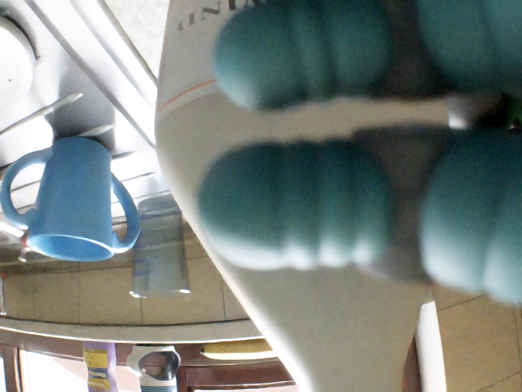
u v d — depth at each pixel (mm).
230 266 81
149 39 176
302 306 69
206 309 479
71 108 221
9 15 132
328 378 65
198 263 514
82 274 552
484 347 351
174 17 115
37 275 576
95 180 243
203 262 513
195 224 89
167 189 367
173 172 91
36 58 168
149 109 231
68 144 241
